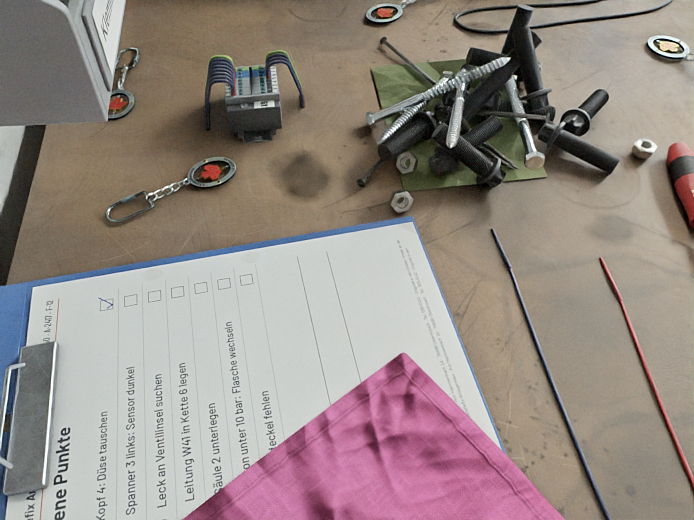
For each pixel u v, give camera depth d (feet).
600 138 1.739
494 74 1.642
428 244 1.508
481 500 1.114
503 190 1.618
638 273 1.445
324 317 1.363
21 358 1.282
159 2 2.222
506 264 1.466
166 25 2.128
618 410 1.235
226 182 1.643
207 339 1.332
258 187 1.637
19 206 1.823
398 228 1.522
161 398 1.247
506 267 1.461
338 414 1.216
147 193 1.603
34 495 1.132
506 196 1.605
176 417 1.222
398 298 1.392
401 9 2.147
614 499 1.127
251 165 1.690
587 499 1.129
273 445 1.183
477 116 1.798
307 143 1.743
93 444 1.190
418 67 1.951
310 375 1.275
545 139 1.674
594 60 1.968
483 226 1.542
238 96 1.691
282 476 1.142
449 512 1.103
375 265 1.451
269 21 2.137
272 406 1.233
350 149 1.725
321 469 1.149
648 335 1.341
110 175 1.672
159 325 1.355
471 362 1.305
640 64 1.951
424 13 2.155
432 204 1.591
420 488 1.125
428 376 1.265
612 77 1.912
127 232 1.545
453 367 1.282
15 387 1.273
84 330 1.350
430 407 1.223
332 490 1.125
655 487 1.139
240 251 1.489
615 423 1.218
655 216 1.554
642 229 1.528
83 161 1.708
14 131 1.846
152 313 1.375
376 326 1.346
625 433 1.205
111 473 1.155
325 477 1.140
